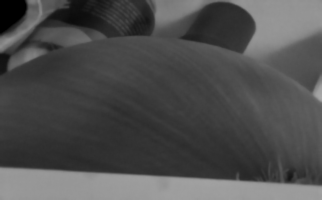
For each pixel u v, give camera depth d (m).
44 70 0.112
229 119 0.103
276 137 0.104
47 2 0.332
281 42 0.538
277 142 0.104
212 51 0.119
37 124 0.103
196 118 0.102
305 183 0.100
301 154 0.105
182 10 0.550
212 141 0.100
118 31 0.505
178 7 0.549
